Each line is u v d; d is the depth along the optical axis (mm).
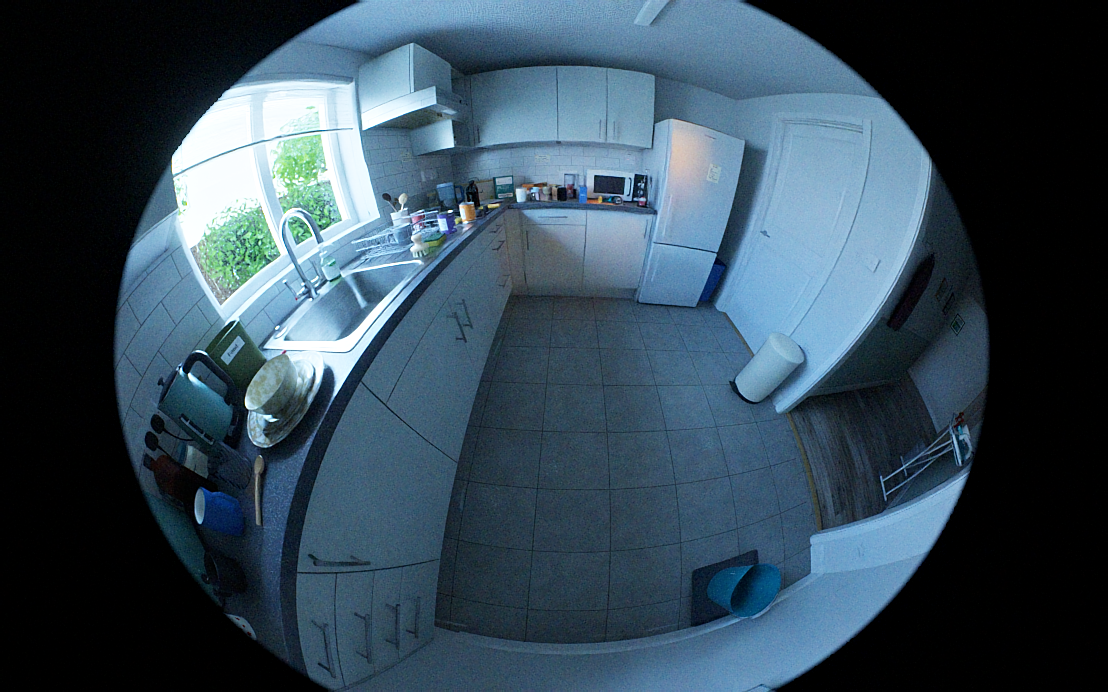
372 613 196
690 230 1415
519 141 1217
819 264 822
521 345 1681
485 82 781
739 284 1720
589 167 1589
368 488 402
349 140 566
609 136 1150
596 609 546
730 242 1677
